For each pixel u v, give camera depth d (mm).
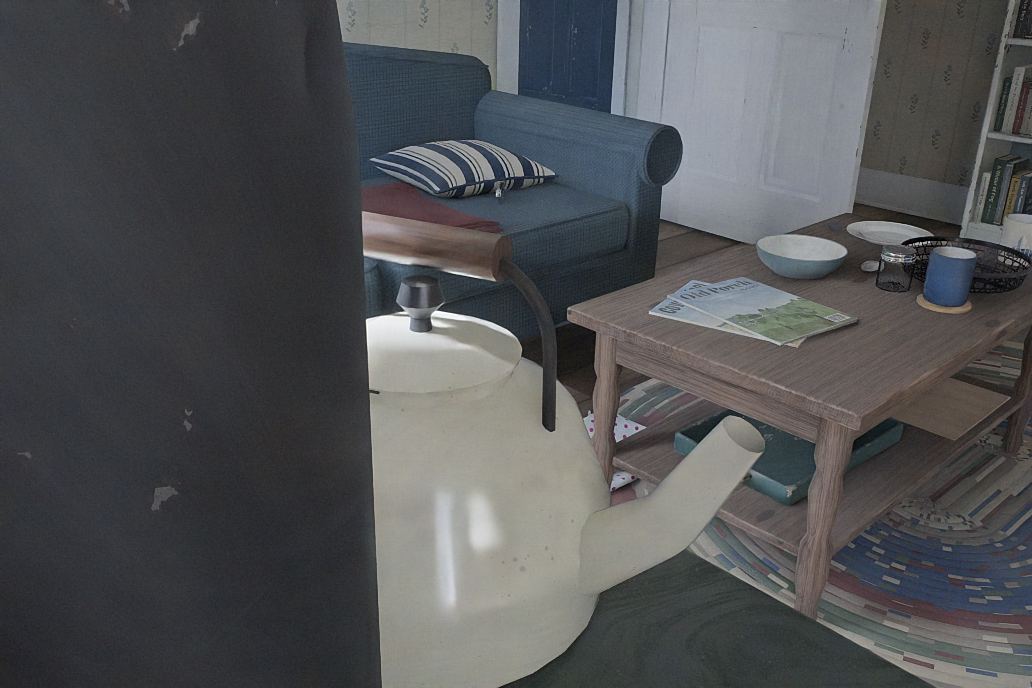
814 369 1512
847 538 1615
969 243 2043
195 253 160
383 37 2837
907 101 4087
